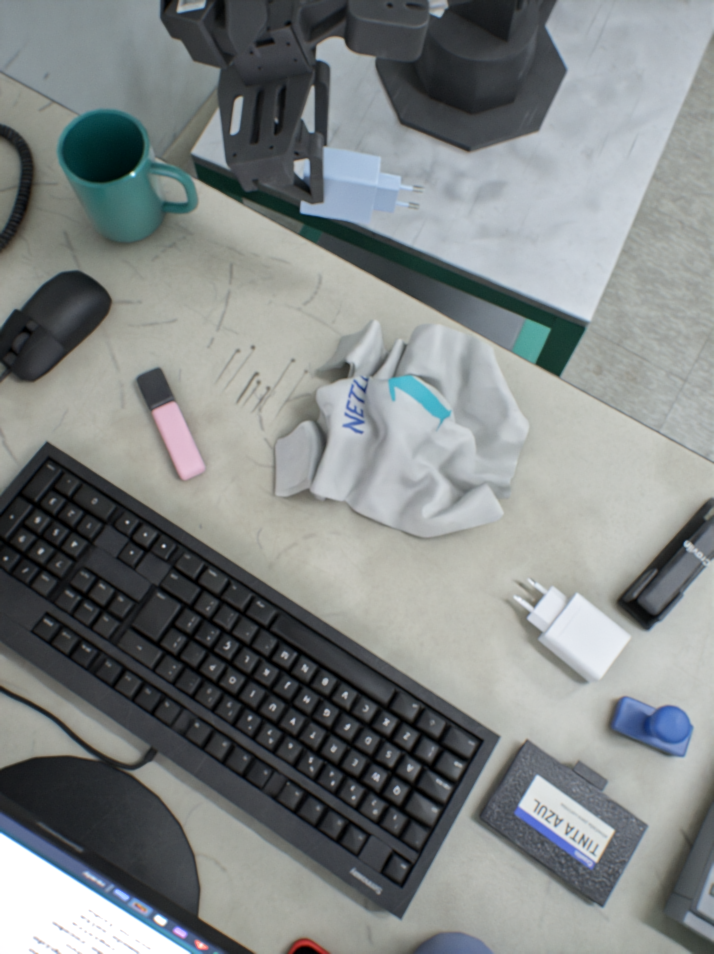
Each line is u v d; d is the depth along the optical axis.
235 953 0.557
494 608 0.738
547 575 0.747
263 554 0.747
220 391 0.789
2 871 0.500
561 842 0.672
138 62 1.440
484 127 0.973
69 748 0.698
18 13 1.157
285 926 0.665
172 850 0.671
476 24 0.921
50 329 0.770
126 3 1.339
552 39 1.010
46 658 0.690
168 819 0.678
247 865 0.677
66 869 0.546
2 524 0.719
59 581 0.711
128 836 0.669
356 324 0.811
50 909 0.489
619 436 0.785
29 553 0.712
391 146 0.974
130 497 0.739
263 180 0.599
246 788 0.666
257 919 0.666
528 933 0.667
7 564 0.708
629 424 0.789
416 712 0.687
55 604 0.704
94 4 1.277
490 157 0.972
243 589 0.713
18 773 0.685
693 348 1.633
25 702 0.704
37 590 0.703
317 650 0.699
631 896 0.676
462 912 0.670
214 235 0.835
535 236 0.945
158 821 0.677
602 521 0.762
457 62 0.920
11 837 0.548
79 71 1.322
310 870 0.677
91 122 0.769
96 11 1.289
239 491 0.763
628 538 0.758
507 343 1.273
